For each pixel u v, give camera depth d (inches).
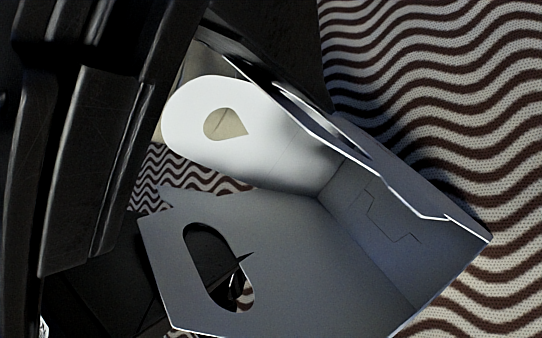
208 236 4.44
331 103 3.73
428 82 6.95
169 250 3.62
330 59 9.22
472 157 6.00
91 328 2.35
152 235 3.66
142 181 17.59
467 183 5.99
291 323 3.77
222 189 11.85
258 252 4.73
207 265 3.86
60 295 2.46
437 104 6.72
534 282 4.72
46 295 2.37
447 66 6.66
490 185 5.65
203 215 4.70
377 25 8.22
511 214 5.27
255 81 2.61
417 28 7.34
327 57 9.32
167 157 15.73
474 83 6.17
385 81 7.78
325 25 9.61
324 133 2.36
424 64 7.08
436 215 2.36
